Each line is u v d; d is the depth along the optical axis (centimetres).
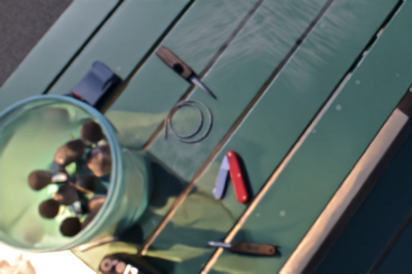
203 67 146.5
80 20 180.9
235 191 136.0
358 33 149.1
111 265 122.7
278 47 148.1
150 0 151.7
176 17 150.6
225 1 151.6
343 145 141.0
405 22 150.0
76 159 132.3
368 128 142.2
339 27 149.6
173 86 145.1
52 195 131.8
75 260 132.5
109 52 147.6
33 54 177.7
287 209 136.6
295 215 136.3
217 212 136.4
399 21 150.1
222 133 141.8
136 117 142.8
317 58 147.3
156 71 146.2
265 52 147.7
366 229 163.1
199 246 134.1
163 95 144.4
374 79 145.7
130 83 145.3
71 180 133.6
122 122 142.4
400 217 164.1
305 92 144.8
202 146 140.8
